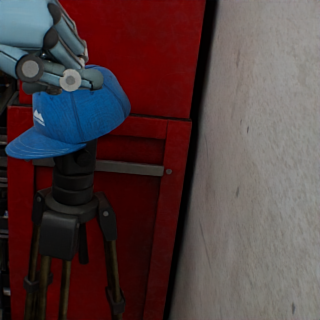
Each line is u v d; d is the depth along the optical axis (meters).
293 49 0.675
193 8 1.217
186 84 1.293
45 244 1.073
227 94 1.076
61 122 0.969
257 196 0.791
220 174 1.079
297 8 0.668
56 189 1.084
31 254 1.238
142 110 1.315
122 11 1.212
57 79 0.431
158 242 1.465
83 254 1.286
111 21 1.220
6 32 0.395
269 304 0.680
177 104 1.313
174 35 1.242
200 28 1.238
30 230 1.431
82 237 1.261
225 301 0.929
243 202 0.872
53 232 1.063
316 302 0.527
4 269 1.524
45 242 1.072
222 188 1.047
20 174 1.360
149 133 1.331
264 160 0.771
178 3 1.211
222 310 0.945
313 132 0.584
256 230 0.779
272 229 0.702
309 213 0.575
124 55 1.256
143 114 1.321
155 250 1.476
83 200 1.094
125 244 1.489
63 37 0.448
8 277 1.549
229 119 1.037
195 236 1.314
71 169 1.053
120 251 1.498
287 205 0.651
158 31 1.236
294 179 0.634
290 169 0.652
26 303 1.320
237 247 0.883
